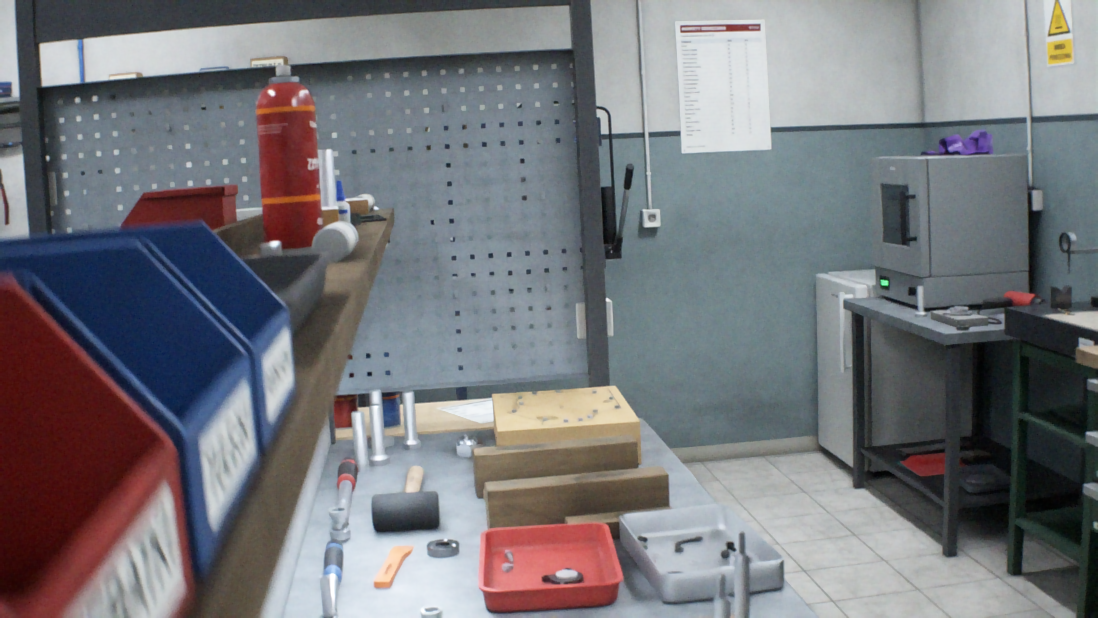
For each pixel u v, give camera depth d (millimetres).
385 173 2411
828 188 5410
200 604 239
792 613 1370
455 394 5357
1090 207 4006
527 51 2386
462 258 2449
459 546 1671
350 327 766
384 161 2407
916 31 5358
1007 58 4526
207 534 266
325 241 1095
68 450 236
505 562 1607
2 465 235
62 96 2321
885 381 4956
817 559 4090
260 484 334
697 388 5468
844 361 4961
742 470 5313
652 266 5373
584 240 2426
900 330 4934
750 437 5525
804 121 5359
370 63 2379
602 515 1716
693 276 5398
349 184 2406
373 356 2456
